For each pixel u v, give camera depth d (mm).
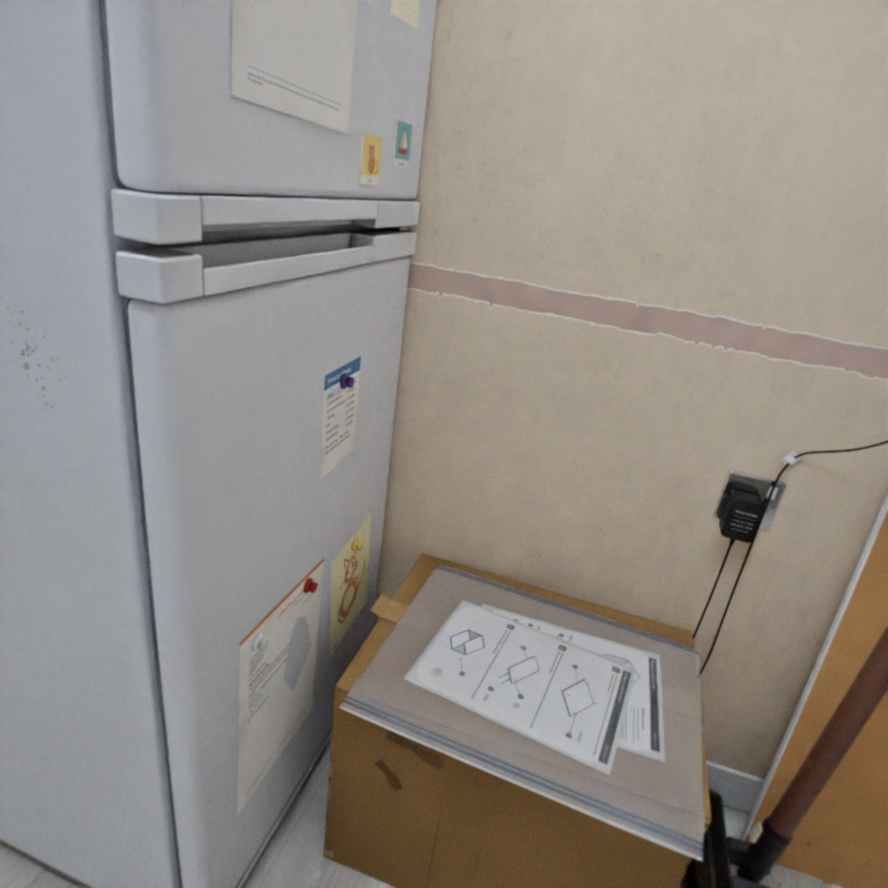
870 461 860
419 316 990
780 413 874
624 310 889
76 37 396
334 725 845
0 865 893
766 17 717
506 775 776
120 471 529
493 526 1090
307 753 1023
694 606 1026
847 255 780
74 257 461
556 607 1036
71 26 394
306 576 838
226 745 725
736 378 876
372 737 828
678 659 953
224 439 571
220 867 790
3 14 406
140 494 547
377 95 699
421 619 961
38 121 428
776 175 772
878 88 709
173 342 473
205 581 597
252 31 470
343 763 869
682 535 987
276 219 560
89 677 660
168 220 432
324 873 949
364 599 1125
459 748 755
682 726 829
